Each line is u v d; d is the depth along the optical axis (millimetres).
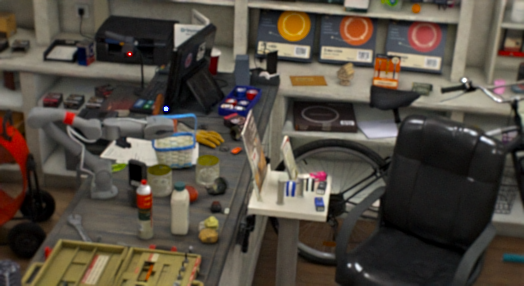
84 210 3357
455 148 3690
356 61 4953
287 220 3124
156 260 3021
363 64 4950
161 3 5160
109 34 4515
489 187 3648
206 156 3598
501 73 4971
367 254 3745
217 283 2977
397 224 3947
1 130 4409
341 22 4942
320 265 4586
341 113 4960
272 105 4334
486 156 3627
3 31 5173
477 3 4874
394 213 3913
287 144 3134
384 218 3990
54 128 3305
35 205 4816
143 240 3183
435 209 3823
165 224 3287
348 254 3722
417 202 3859
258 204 3022
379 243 3843
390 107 4159
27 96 4950
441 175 3795
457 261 3733
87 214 3331
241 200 3472
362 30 4934
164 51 4818
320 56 4971
